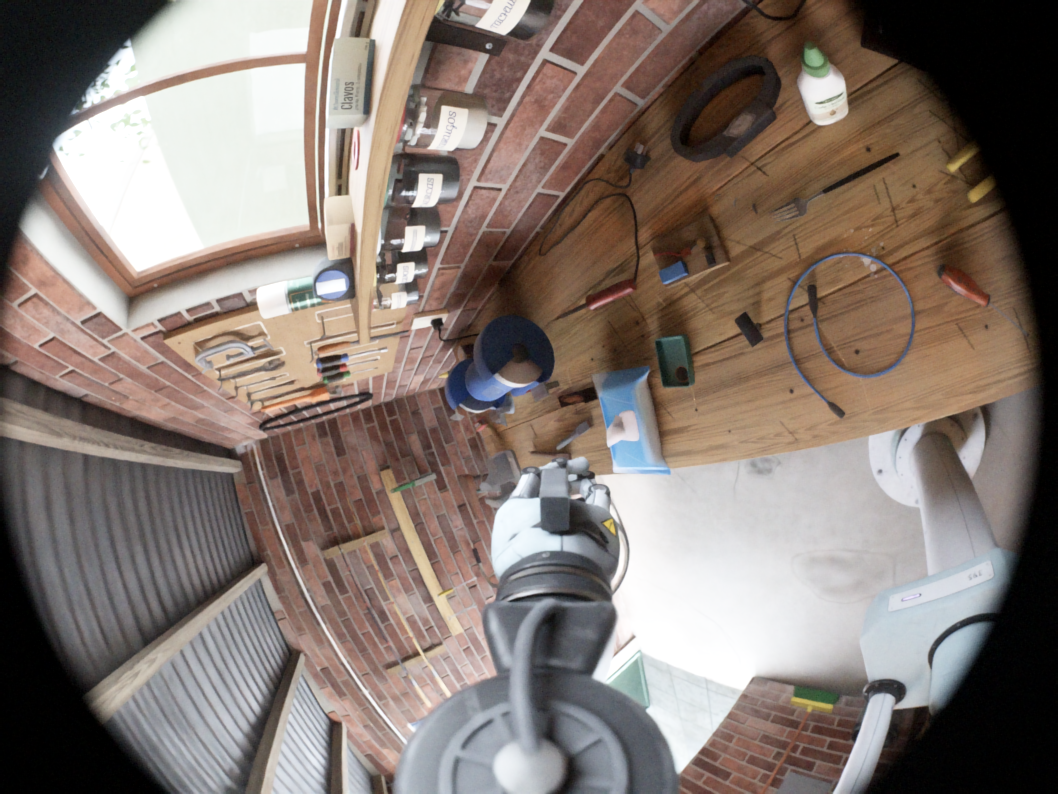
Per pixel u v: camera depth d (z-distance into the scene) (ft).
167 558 1.753
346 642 4.242
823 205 0.720
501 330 2.211
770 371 1.174
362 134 0.679
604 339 2.060
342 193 1.221
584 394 2.219
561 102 1.100
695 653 5.135
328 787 1.803
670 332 1.614
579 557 0.429
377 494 5.382
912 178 0.337
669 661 5.935
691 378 1.527
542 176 1.631
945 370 0.440
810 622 2.829
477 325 3.615
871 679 0.525
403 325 3.032
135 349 1.119
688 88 0.930
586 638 0.270
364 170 0.716
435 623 5.123
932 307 0.447
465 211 1.747
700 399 1.558
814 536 2.903
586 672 0.233
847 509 2.466
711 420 1.525
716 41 0.670
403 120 0.654
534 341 2.319
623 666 6.470
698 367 1.521
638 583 6.494
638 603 6.635
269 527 4.276
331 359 2.648
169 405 1.956
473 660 5.166
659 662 6.286
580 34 0.700
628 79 0.974
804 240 0.854
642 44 0.749
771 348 1.143
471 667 5.116
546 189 1.773
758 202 0.960
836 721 1.548
